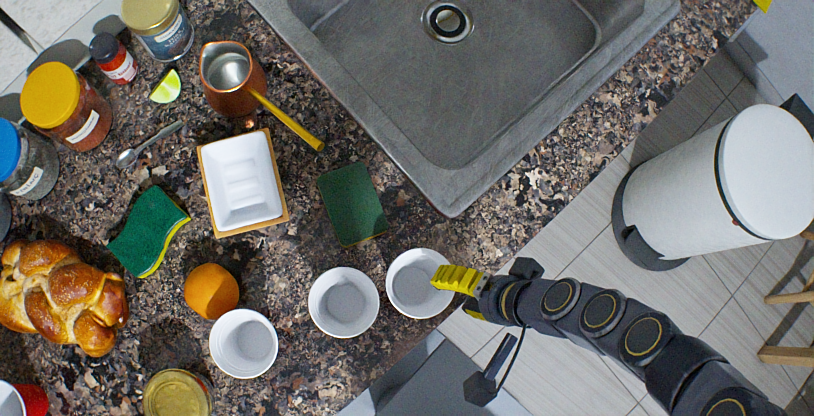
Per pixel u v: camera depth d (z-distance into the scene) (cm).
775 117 127.1
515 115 107.7
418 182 87.2
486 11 110.1
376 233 83.0
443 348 88.5
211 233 84.8
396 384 171.1
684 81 92.8
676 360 40.5
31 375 79.9
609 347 46.9
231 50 81.5
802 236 186.0
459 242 86.8
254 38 89.0
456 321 175.9
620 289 180.2
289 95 88.1
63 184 84.2
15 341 80.4
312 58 88.7
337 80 88.6
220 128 86.8
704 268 182.9
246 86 80.4
